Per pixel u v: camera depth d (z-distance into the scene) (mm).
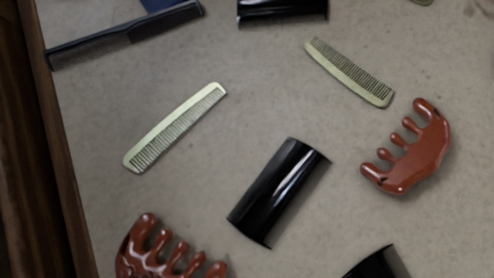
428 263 320
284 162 333
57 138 340
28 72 358
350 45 376
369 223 328
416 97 363
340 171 340
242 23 379
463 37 383
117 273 297
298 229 324
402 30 383
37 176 319
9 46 350
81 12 377
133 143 341
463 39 383
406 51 377
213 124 348
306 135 348
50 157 340
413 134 352
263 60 369
